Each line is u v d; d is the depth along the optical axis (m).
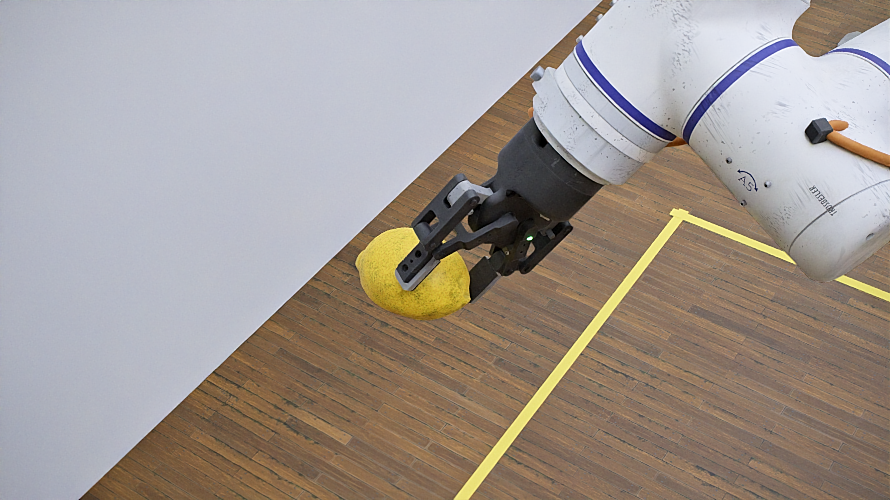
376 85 1.423
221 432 1.303
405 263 0.952
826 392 1.323
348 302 1.436
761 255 1.476
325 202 1.427
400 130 1.511
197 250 1.254
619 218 1.529
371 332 1.401
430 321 1.411
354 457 1.276
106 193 1.106
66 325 1.129
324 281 1.462
